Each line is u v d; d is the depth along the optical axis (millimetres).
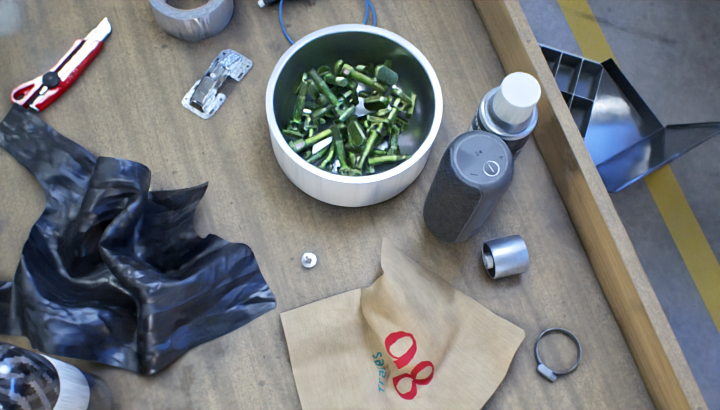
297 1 951
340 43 857
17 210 845
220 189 863
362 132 820
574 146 810
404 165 781
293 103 877
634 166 1640
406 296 759
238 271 807
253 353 803
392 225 857
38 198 851
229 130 888
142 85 903
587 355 816
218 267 789
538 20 1966
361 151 833
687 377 732
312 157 832
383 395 770
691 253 1768
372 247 847
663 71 1930
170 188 861
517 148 760
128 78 905
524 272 844
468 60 932
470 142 696
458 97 914
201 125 889
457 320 812
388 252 788
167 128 886
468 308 822
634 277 764
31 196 851
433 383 794
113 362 788
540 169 887
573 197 841
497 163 690
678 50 1952
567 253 854
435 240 853
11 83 897
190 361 797
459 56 933
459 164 688
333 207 861
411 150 864
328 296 826
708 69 1937
